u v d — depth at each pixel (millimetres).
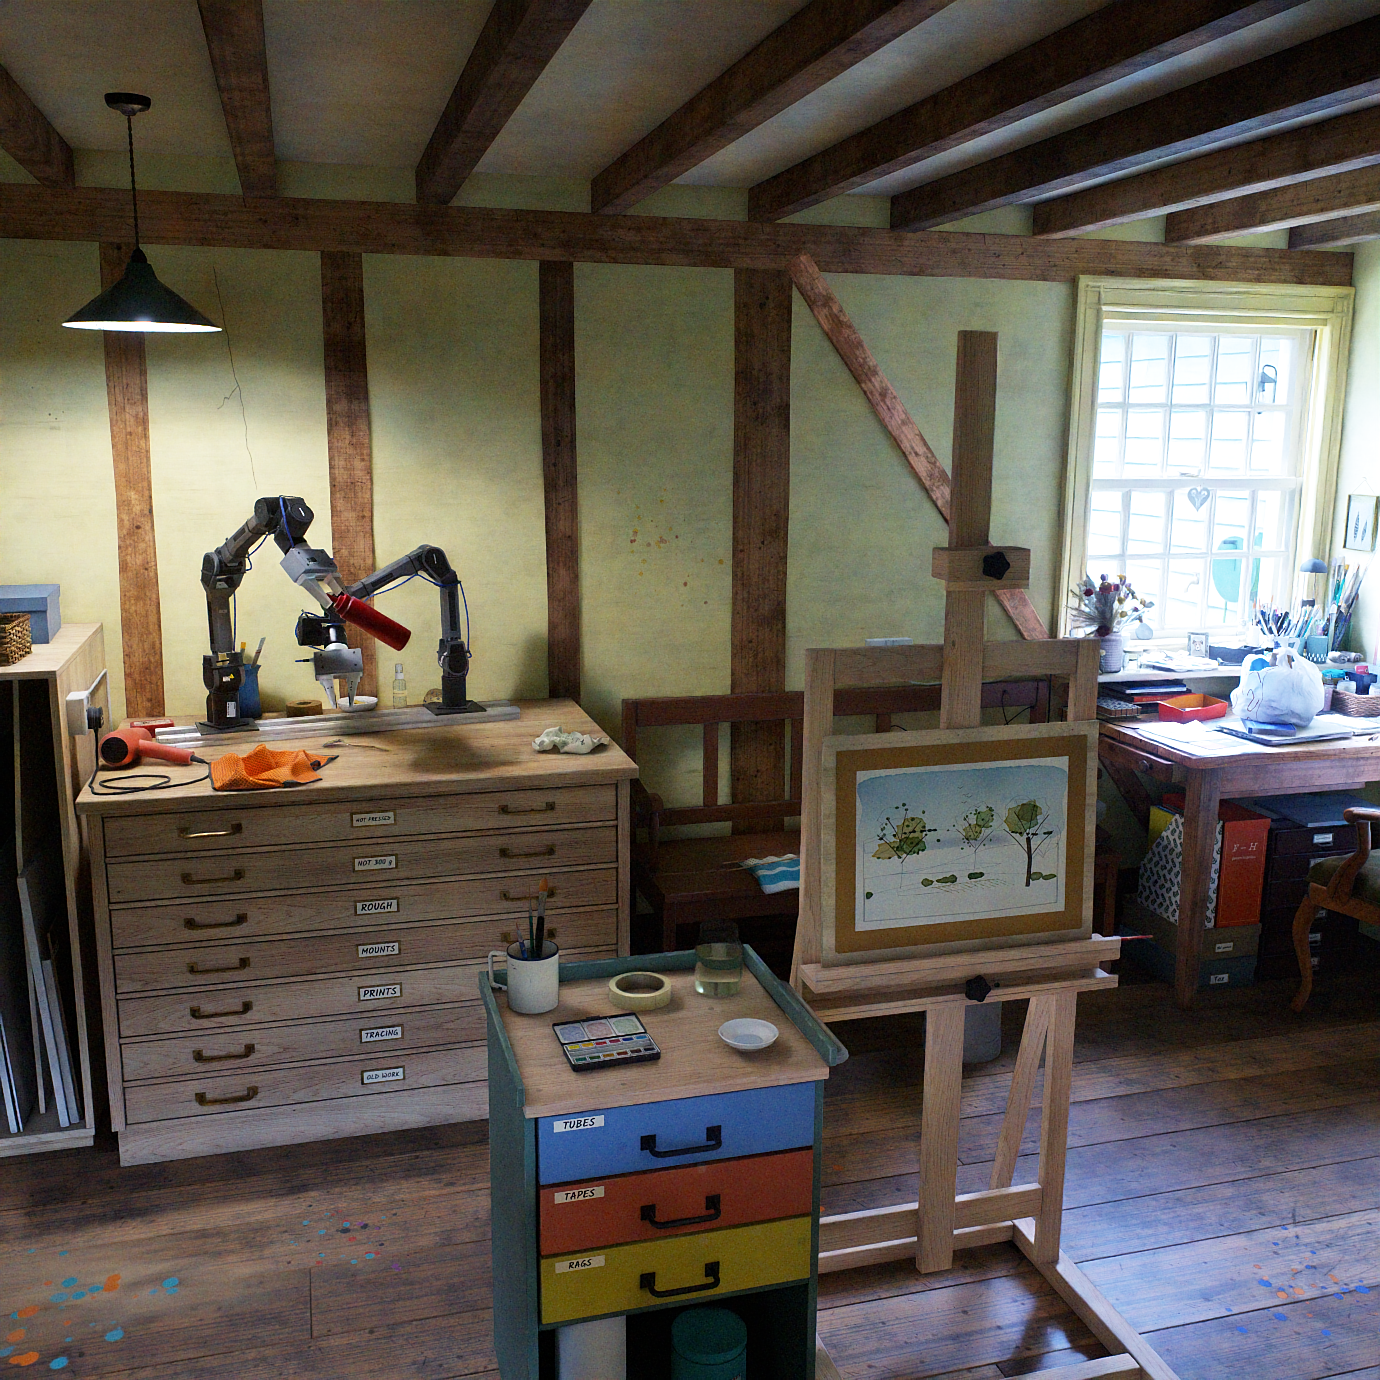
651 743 4036
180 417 3508
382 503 3689
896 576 4155
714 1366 2088
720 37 2321
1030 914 2384
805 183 3380
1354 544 4432
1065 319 4151
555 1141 1846
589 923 3207
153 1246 2733
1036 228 4037
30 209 3317
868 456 4056
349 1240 2757
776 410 3941
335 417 3606
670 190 3746
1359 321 4374
